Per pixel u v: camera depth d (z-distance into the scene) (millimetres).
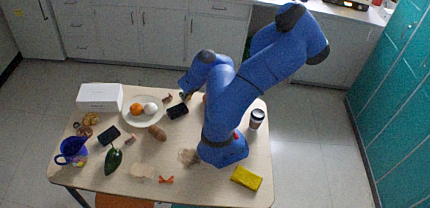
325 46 749
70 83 2275
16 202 1483
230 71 870
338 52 2172
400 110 1586
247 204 957
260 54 740
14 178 1594
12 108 2004
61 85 2247
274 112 2278
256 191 980
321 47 742
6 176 1591
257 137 1173
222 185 1002
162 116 1200
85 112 1168
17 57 2349
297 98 2424
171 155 1070
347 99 2358
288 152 2011
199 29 2102
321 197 1767
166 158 1058
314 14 1921
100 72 2407
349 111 2325
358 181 1872
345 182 1861
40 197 1542
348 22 1938
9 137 1809
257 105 1303
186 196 958
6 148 1740
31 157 1729
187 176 1014
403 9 1572
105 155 1033
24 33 2137
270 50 719
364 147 1989
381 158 1739
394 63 1682
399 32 1626
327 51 754
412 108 1464
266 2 1848
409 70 1515
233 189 995
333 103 2431
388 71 1752
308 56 765
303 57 694
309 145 2073
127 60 2381
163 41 2207
